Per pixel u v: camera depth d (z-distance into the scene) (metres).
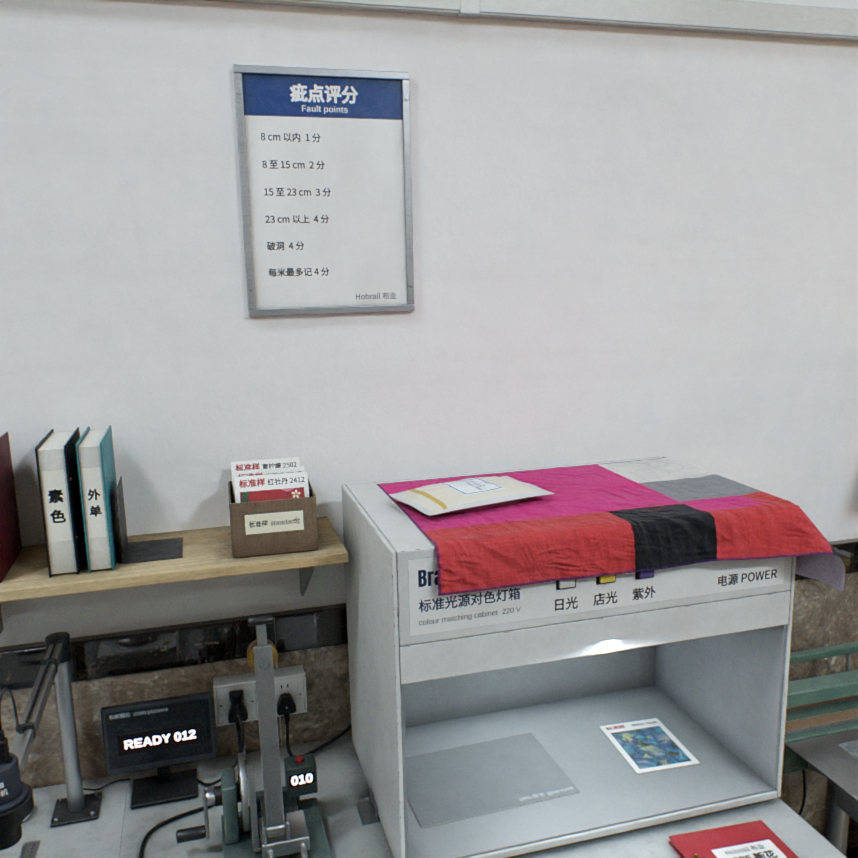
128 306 1.522
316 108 1.544
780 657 1.462
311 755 1.487
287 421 1.640
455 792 1.512
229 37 1.489
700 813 1.465
